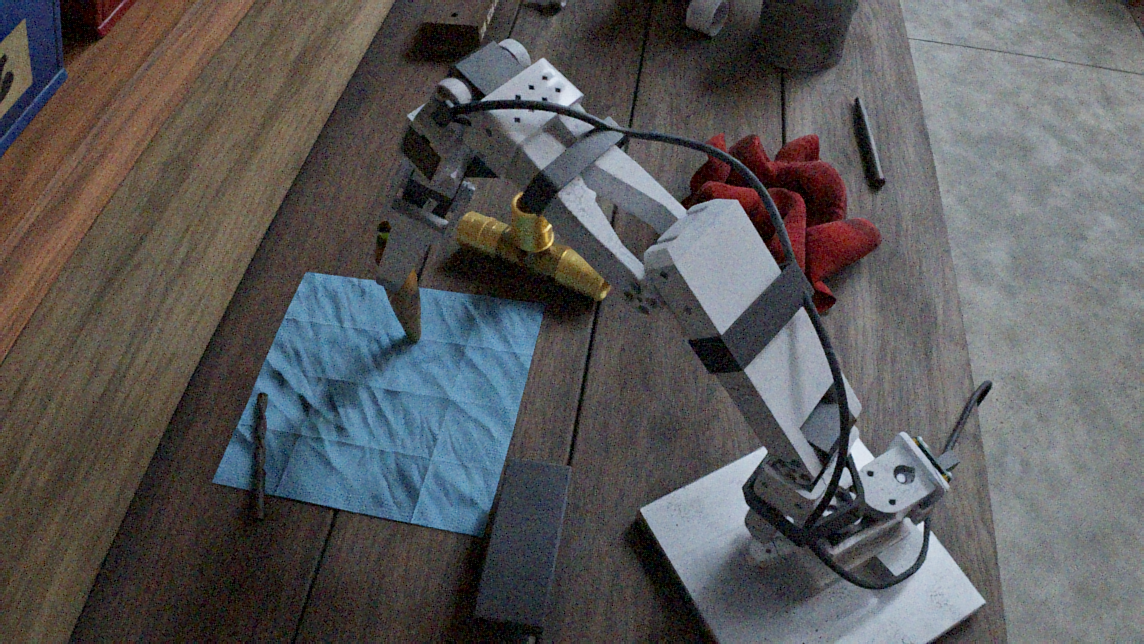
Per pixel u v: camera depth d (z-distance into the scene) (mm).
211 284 603
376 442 563
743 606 479
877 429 573
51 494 442
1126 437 1578
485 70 392
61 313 439
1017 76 2353
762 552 485
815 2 775
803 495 405
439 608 492
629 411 582
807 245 639
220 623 482
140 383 524
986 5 2606
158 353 542
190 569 503
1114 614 1348
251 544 515
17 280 165
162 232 531
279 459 553
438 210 469
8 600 409
